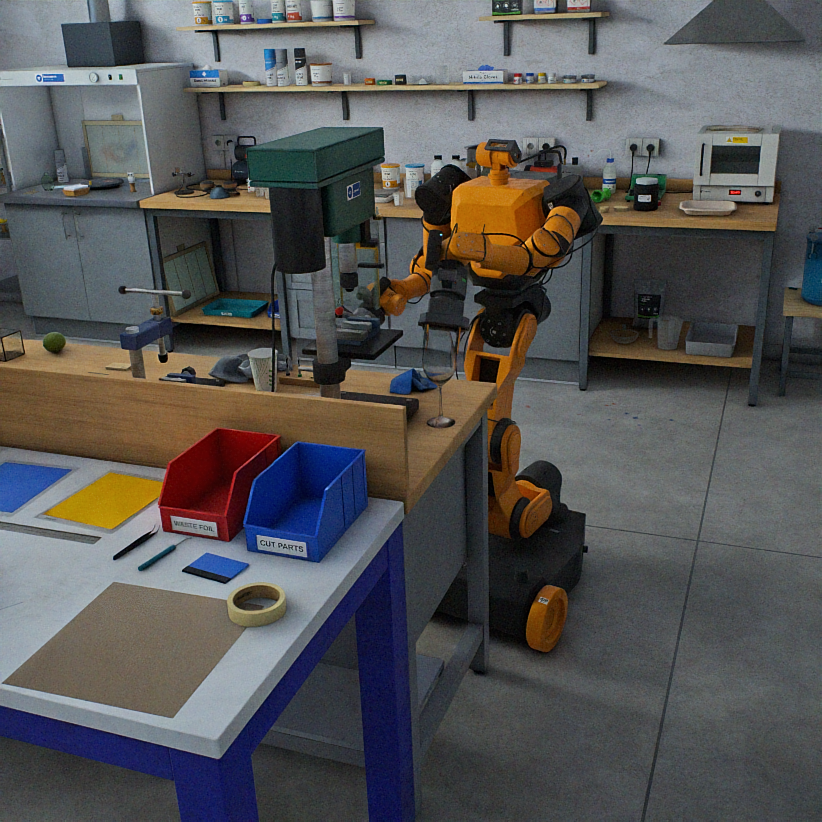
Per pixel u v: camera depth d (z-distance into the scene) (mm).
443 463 2261
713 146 4984
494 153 2762
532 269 2517
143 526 1974
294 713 2503
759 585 3327
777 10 4737
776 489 3965
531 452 4374
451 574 2672
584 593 3319
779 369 5226
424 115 5519
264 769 2602
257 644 1591
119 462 2283
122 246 5707
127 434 2243
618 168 5264
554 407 4849
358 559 1827
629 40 5012
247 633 1621
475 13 5221
